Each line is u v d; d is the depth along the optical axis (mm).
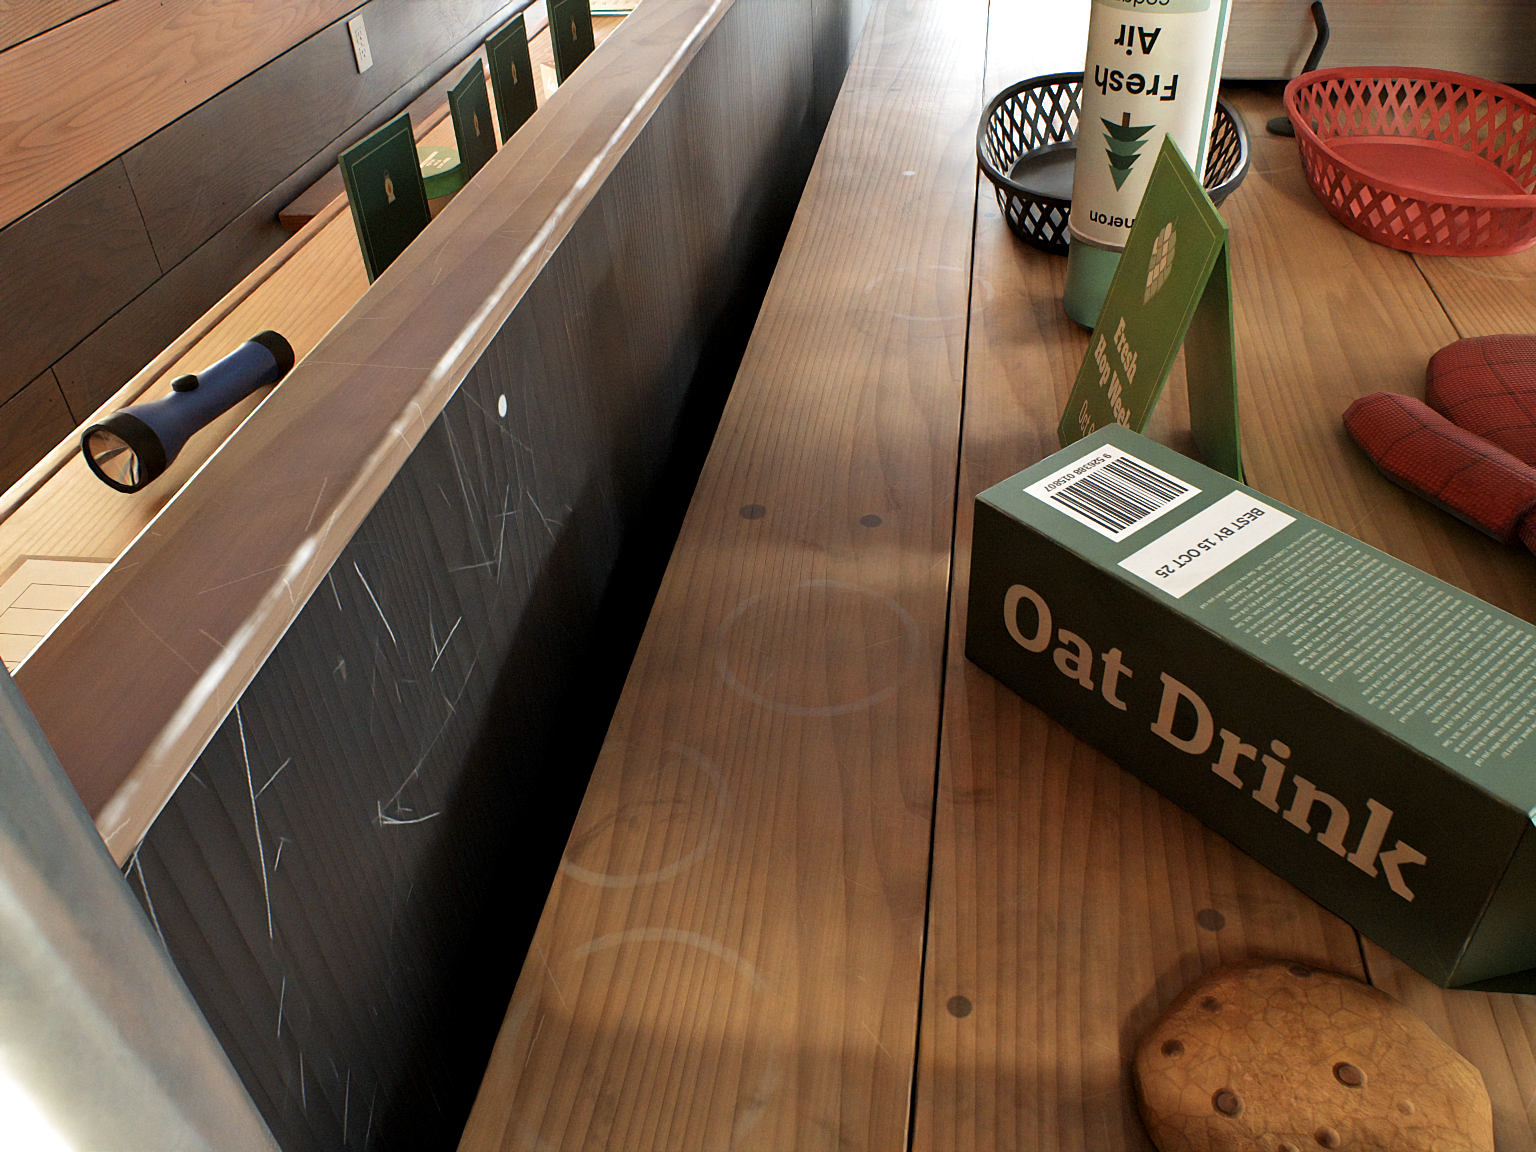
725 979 362
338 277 921
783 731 441
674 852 400
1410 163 835
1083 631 406
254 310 882
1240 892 378
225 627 253
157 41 2162
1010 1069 336
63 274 1974
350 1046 314
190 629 253
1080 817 404
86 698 238
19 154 1864
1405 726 328
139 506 687
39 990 78
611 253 498
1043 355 651
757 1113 329
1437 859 329
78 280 2009
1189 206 463
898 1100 330
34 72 1882
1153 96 578
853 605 495
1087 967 360
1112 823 401
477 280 382
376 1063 329
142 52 2125
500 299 377
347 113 2833
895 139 925
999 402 615
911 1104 336
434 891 361
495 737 403
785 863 395
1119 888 381
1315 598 371
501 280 382
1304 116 858
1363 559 385
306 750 284
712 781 424
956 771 423
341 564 296
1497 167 813
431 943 361
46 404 1958
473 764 386
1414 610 365
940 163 881
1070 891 381
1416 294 689
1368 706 334
